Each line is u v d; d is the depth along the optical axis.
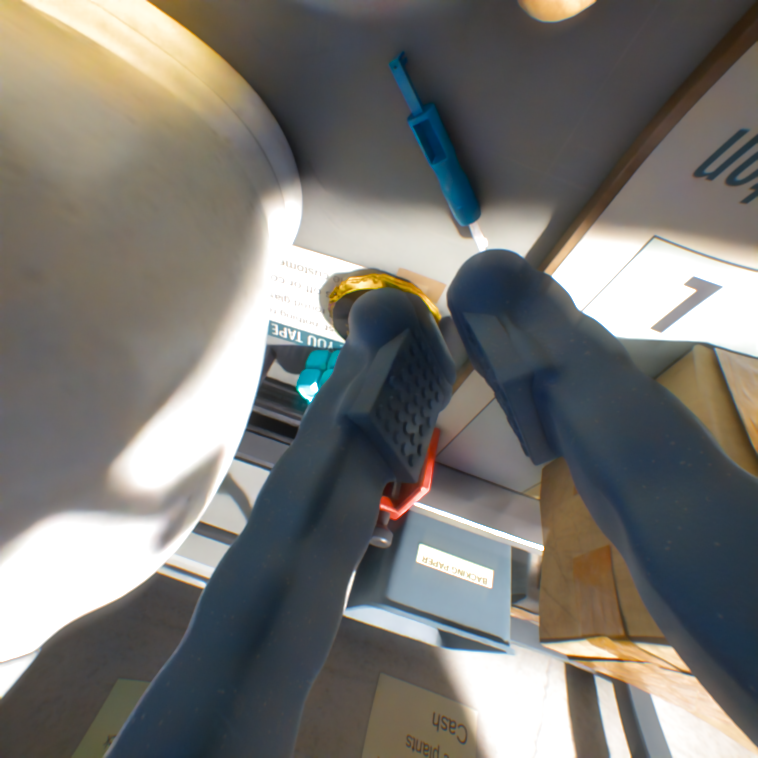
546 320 0.083
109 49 0.168
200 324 0.131
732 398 0.217
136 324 0.111
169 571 0.451
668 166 0.173
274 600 0.066
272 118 0.205
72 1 0.171
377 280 0.265
